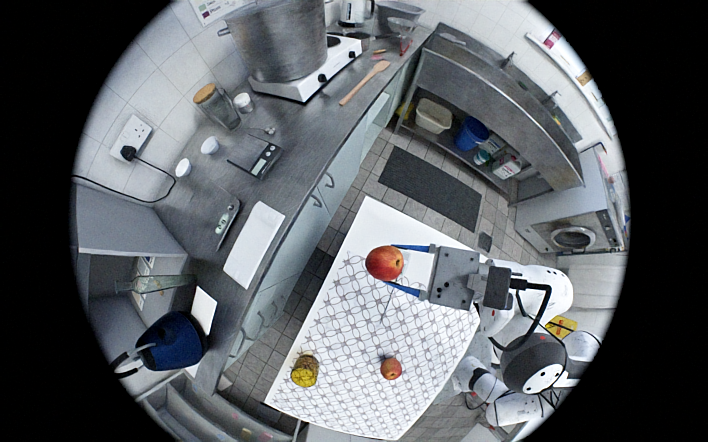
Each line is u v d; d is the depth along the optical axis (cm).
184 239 37.2
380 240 48.0
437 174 141.9
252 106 45.8
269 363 105.4
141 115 22.2
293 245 63.0
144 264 33.0
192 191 38.5
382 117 121.4
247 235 37.4
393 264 25.4
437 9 53.1
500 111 68.3
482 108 75.6
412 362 40.0
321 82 45.6
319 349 40.7
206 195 38.3
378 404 36.2
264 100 47.7
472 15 44.4
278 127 44.9
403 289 26.1
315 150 43.3
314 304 43.9
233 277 35.3
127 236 19.3
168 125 33.6
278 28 22.2
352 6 49.2
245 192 40.5
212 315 33.3
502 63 61.9
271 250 37.7
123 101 14.2
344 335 41.9
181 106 34.4
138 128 22.3
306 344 40.9
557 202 82.6
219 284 35.3
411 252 47.4
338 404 36.1
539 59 39.0
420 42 61.9
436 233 48.7
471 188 140.8
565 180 63.3
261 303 56.1
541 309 8.2
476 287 17.5
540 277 14.4
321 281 122.2
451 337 41.6
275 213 38.3
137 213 28.4
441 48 76.8
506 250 129.4
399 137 149.8
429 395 36.5
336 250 127.2
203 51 27.8
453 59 79.9
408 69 88.6
